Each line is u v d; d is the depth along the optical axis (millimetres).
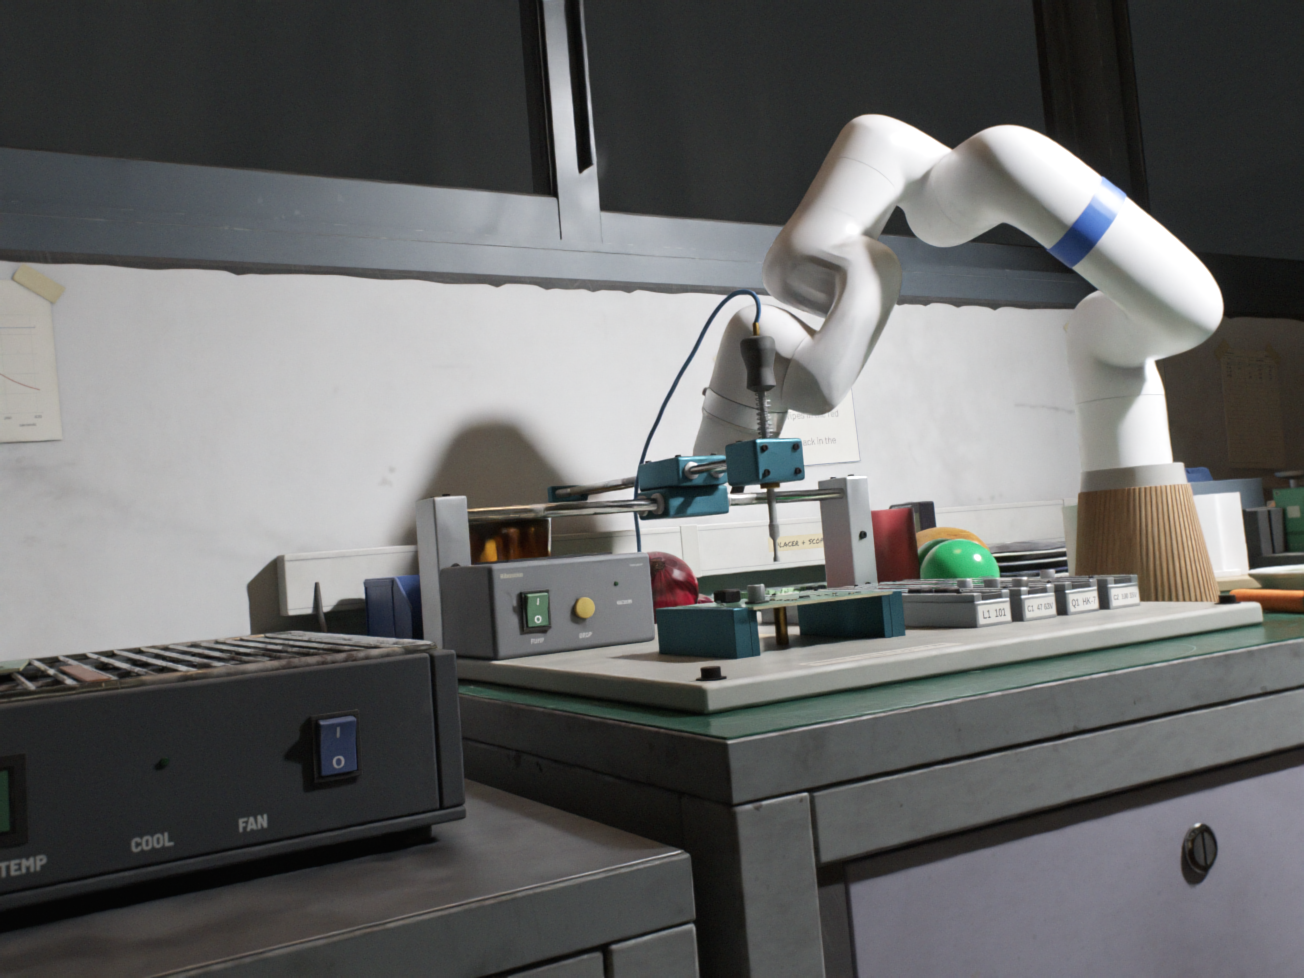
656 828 530
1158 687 611
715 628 669
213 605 1147
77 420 1105
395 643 565
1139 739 601
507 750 668
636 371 1409
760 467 858
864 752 513
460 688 748
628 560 815
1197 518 891
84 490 1101
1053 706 572
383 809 498
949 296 1679
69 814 441
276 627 1173
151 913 440
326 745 486
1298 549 1268
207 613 1143
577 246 1391
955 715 541
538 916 432
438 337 1289
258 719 477
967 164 1036
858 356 1051
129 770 452
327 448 1217
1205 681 630
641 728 537
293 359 1209
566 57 1420
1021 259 1832
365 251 1260
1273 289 2068
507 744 663
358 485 1229
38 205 1111
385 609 1109
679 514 953
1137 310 1038
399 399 1260
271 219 1226
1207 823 629
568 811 604
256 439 1183
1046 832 571
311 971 391
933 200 1097
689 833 504
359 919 410
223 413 1169
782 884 485
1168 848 612
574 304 1376
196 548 1144
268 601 1172
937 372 1650
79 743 445
